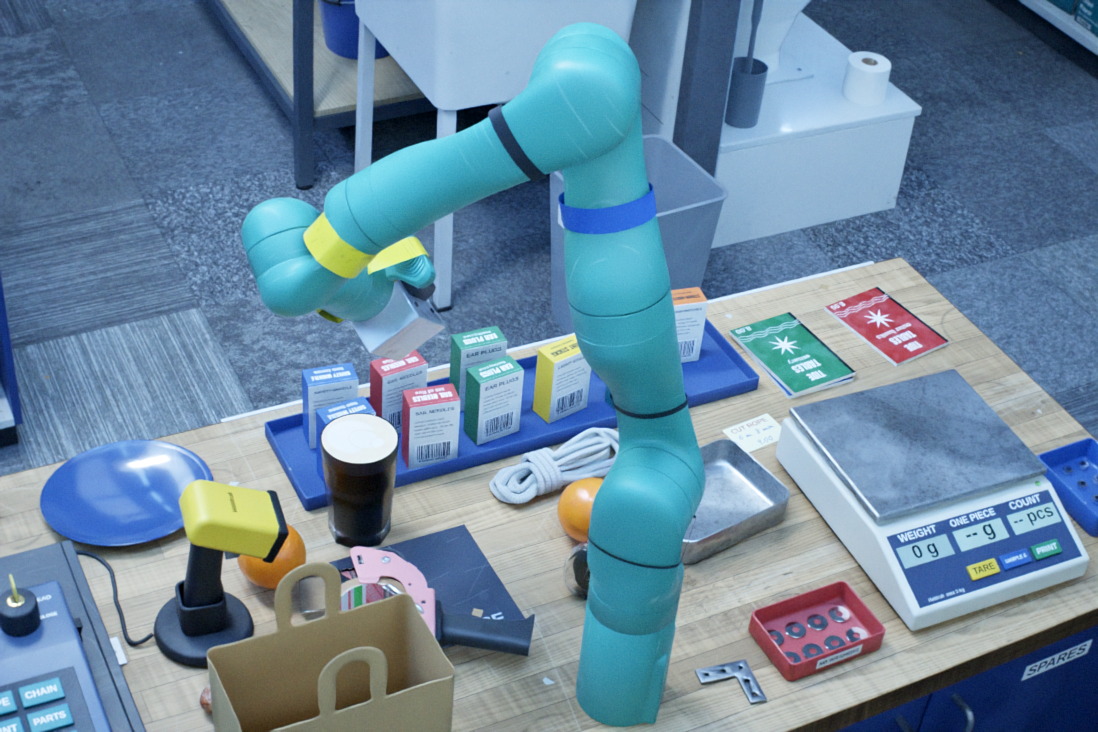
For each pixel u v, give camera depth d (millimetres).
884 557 1888
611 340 1465
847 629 1872
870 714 1815
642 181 1445
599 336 1467
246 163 4270
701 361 2243
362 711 1484
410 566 1813
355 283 1561
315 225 1447
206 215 4067
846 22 5231
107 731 1491
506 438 2085
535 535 1956
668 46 3777
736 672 1805
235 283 3854
